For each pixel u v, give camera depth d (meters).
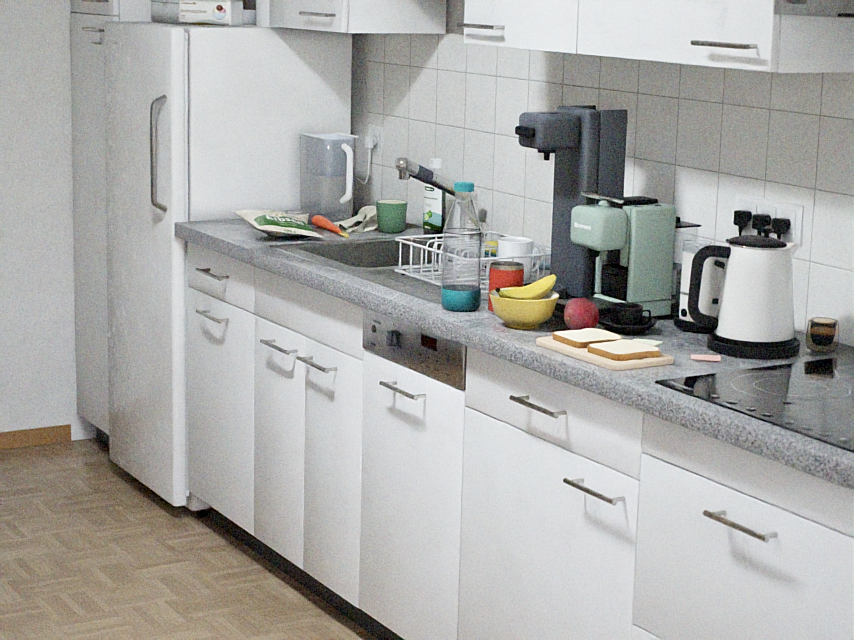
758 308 3.210
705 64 3.176
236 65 4.771
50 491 5.214
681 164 3.766
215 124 4.772
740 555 2.821
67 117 5.559
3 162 5.476
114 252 5.186
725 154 3.636
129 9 5.164
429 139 4.701
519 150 4.320
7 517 4.957
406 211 4.658
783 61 3.037
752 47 3.044
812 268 3.434
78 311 5.648
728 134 3.622
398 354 3.768
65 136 5.568
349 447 4.020
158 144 4.802
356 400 3.969
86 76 5.394
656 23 3.292
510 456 3.411
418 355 3.691
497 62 4.374
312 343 4.144
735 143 3.605
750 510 2.790
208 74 4.732
